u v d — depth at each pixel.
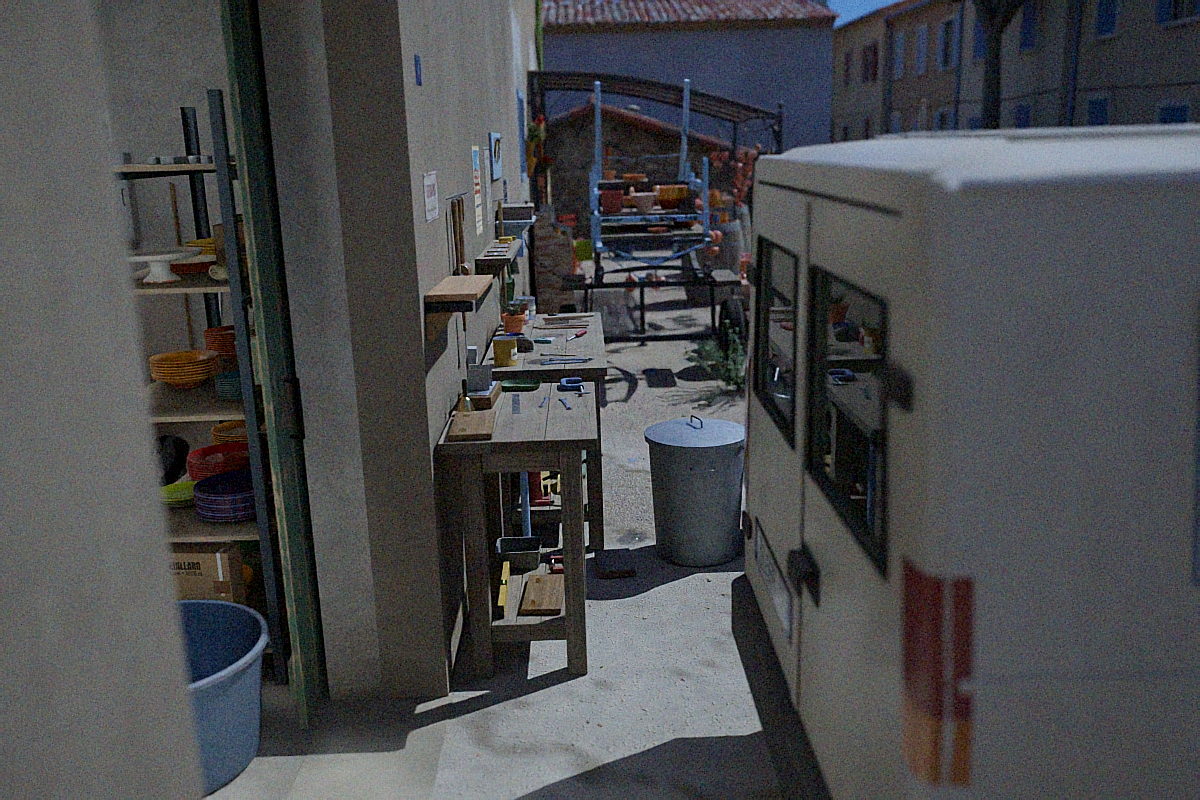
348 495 3.335
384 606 3.433
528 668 3.697
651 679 3.597
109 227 1.116
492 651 3.623
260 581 4.158
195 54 6.627
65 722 0.991
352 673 3.491
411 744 3.239
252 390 3.366
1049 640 1.486
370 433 3.286
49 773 0.959
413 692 3.513
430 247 3.448
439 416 3.529
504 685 3.586
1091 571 1.475
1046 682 1.489
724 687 3.532
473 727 3.333
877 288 1.660
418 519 3.360
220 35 6.602
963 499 1.460
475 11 5.250
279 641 3.587
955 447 1.452
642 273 14.541
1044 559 1.472
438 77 3.781
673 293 12.577
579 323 5.613
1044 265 1.429
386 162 3.082
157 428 7.060
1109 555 1.473
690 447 4.340
